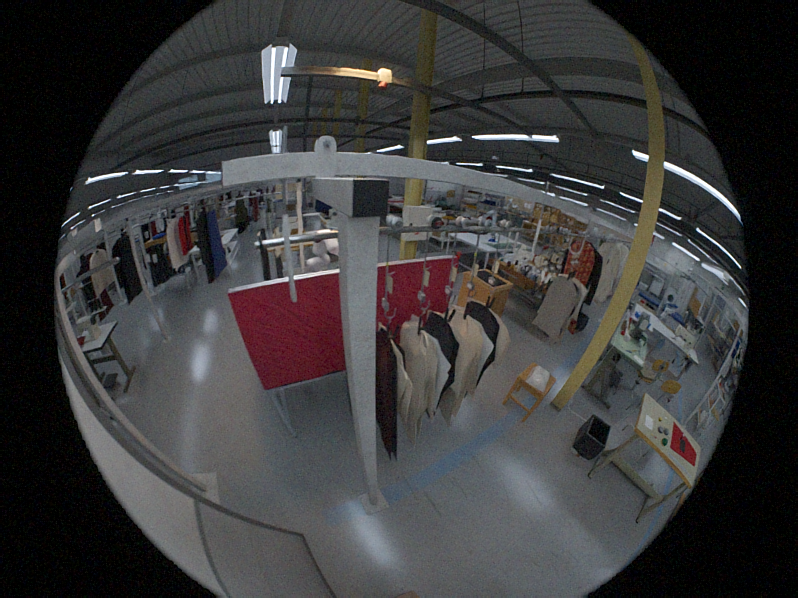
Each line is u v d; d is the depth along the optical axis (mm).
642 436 822
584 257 2025
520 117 8266
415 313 1575
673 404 1526
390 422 1153
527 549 783
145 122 3248
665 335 1831
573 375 1803
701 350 2487
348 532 994
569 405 2021
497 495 1268
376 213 282
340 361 1433
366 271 343
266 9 1326
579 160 7878
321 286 1141
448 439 1777
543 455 1537
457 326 1331
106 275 1408
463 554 854
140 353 1787
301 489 1227
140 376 1498
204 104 5190
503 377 2468
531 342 3077
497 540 917
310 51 3617
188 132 7482
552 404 2038
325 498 1206
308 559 670
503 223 1107
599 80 2667
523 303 4147
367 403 504
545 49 2610
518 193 839
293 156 417
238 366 2187
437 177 628
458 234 5283
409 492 1332
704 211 888
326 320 1252
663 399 1697
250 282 3998
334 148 449
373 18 2643
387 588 615
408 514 1167
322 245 2059
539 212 10740
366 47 4208
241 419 1630
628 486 906
